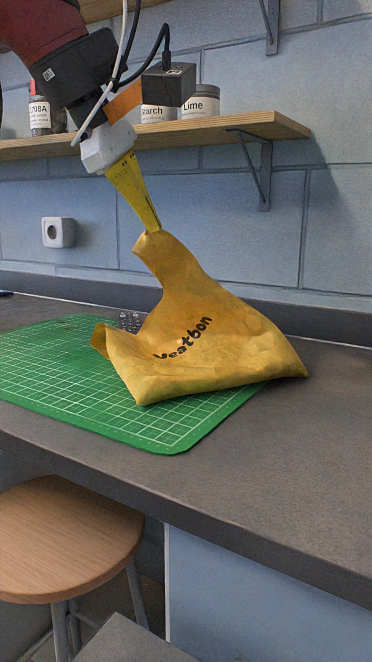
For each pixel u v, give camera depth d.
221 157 0.966
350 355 0.837
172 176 1.040
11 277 1.410
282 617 0.413
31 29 0.458
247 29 0.873
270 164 0.906
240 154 0.942
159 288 1.118
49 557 0.710
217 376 0.628
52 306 1.228
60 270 1.312
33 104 1.020
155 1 0.937
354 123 0.814
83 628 1.254
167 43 0.460
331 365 0.783
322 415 0.593
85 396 0.639
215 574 0.445
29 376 0.712
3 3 0.436
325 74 0.819
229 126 0.739
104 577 0.688
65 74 0.485
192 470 0.466
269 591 0.413
